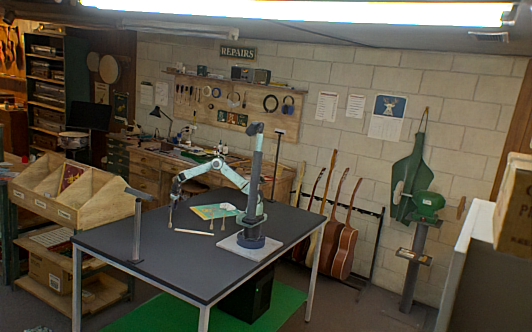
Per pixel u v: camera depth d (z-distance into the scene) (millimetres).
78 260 2248
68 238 3157
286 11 1394
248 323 2710
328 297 3571
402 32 2281
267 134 4208
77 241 2184
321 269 3607
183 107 4763
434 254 3550
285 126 4080
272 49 4060
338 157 3867
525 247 729
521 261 773
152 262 2032
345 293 3672
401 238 3676
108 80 5293
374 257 3782
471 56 3173
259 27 2889
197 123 4731
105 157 5381
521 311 788
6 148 5969
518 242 732
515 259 778
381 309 3472
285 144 4150
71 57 5321
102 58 5285
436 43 2685
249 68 4081
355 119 3721
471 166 3290
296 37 3371
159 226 2463
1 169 3341
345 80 3715
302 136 4033
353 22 2077
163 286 1906
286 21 2347
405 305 3436
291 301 3029
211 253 2192
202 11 1595
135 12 2966
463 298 837
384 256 3792
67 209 2629
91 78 5588
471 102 3219
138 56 5055
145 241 2249
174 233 2388
